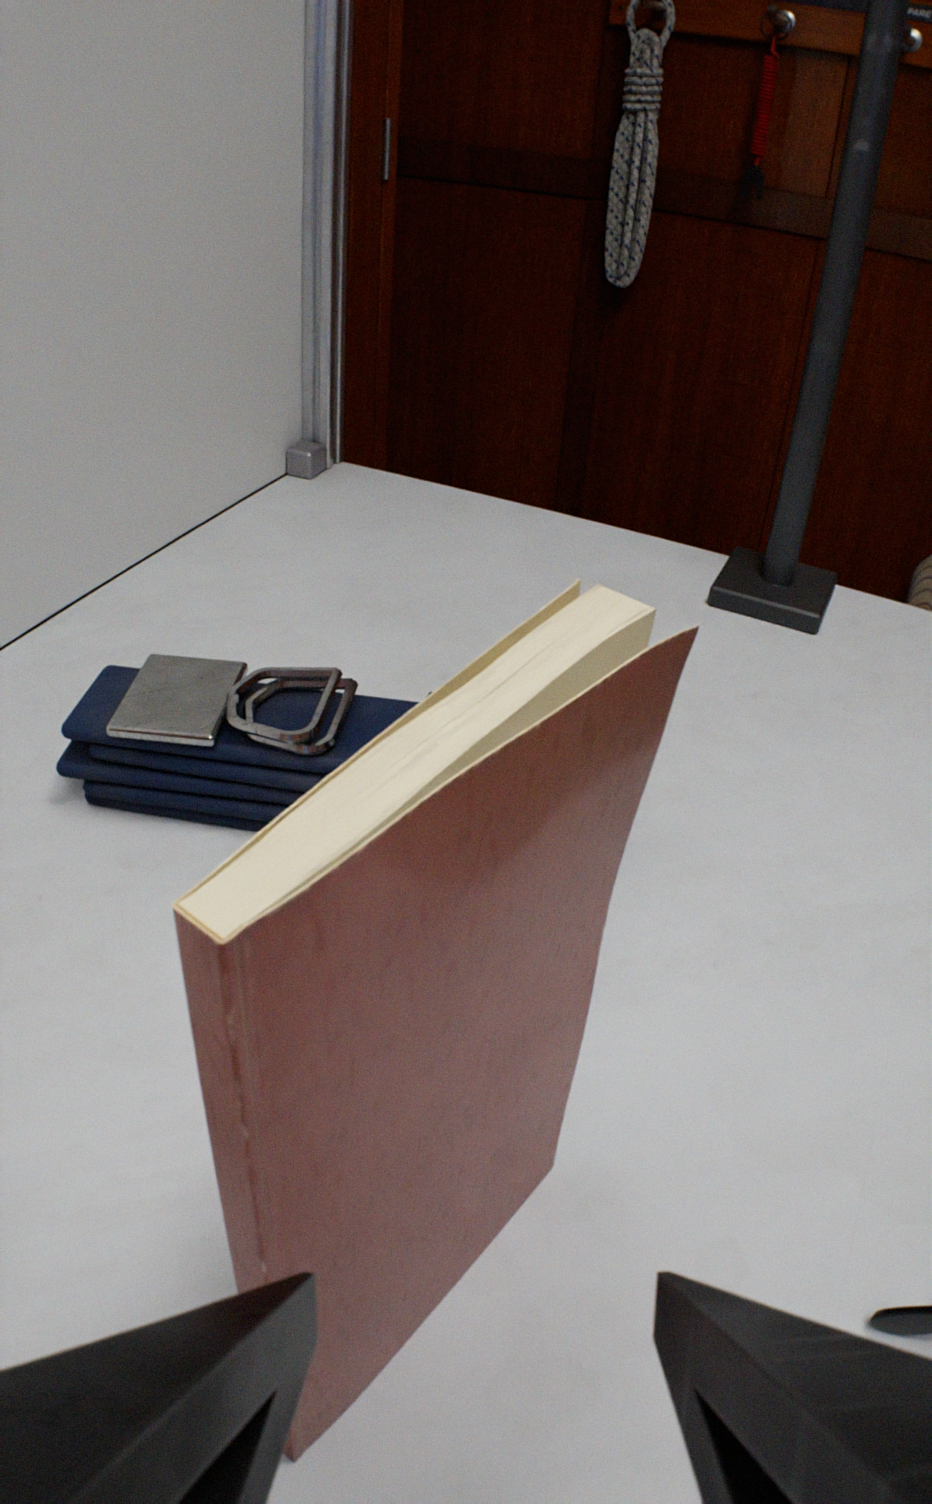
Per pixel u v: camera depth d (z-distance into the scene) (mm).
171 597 556
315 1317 127
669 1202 294
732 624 569
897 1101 325
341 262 639
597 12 1097
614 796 209
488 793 166
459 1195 240
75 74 429
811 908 396
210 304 571
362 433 967
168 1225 278
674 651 196
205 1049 144
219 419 613
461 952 183
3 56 392
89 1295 259
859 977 368
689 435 1313
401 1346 254
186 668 418
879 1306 267
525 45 1147
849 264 484
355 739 398
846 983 366
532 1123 264
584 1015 261
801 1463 79
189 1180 290
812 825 436
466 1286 270
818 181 1100
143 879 387
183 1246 273
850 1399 79
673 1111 320
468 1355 254
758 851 421
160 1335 98
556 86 1159
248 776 393
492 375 1380
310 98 578
